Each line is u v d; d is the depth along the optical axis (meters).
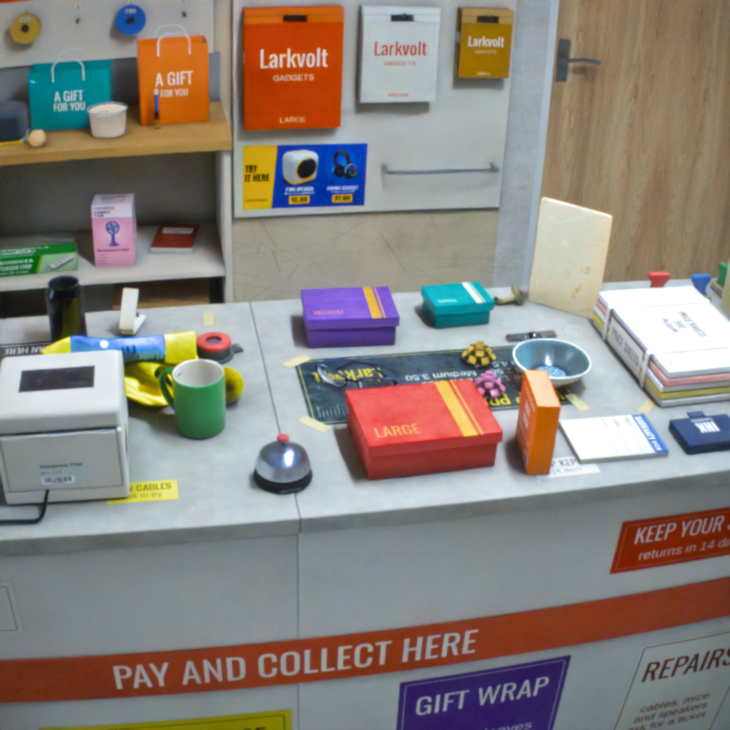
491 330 1.859
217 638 1.505
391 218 3.472
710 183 3.722
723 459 1.527
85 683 1.504
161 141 2.785
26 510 1.370
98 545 1.349
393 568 1.496
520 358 1.714
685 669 1.785
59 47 2.934
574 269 1.888
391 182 3.381
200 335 1.748
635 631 1.684
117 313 1.870
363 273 3.559
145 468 1.468
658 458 1.528
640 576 1.617
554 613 1.613
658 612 1.670
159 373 1.694
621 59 3.400
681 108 3.537
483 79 3.250
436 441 1.448
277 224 3.404
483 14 3.072
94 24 2.920
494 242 3.593
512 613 1.597
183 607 1.460
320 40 3.025
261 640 1.524
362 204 3.401
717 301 2.003
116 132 2.803
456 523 1.473
